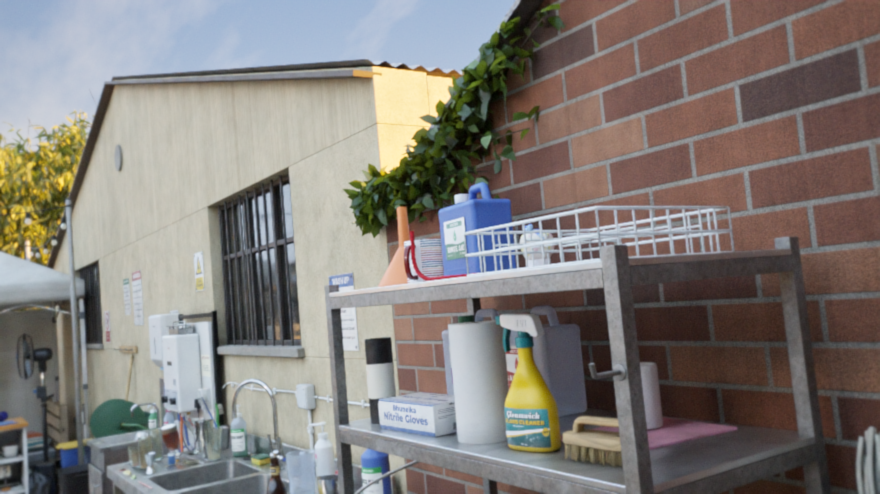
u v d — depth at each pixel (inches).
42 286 287.29
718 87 59.30
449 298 55.19
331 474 102.41
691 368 62.23
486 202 72.65
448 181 87.48
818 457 50.27
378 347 70.24
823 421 53.30
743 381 58.33
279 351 133.02
